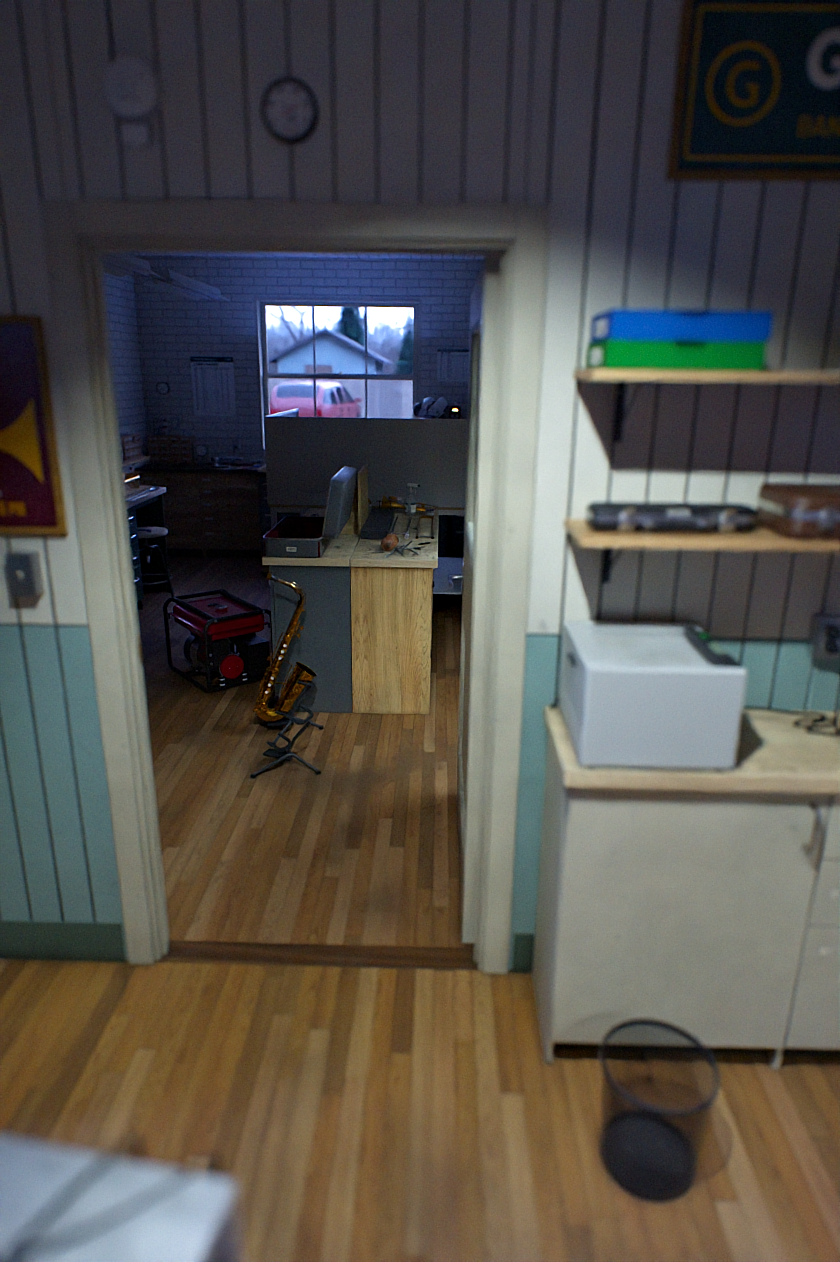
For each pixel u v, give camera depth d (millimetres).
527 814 2335
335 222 1859
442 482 5640
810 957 2021
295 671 4033
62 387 1985
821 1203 1809
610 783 1853
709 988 2057
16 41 1779
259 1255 1687
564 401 1984
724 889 1967
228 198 1864
